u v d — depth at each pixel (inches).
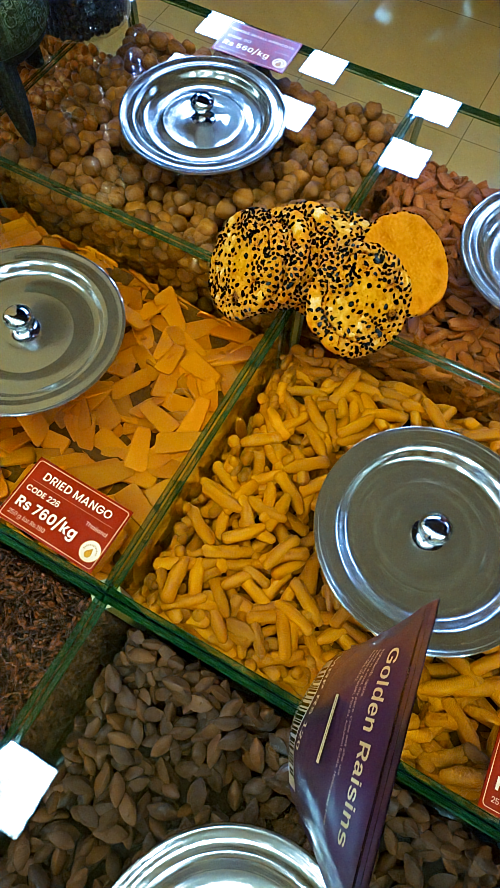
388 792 8.71
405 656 10.31
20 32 21.32
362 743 10.23
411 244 21.04
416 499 19.02
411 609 17.68
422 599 17.79
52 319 21.59
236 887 14.90
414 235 21.11
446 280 21.61
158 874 14.65
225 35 27.70
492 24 85.10
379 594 17.82
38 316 21.59
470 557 18.30
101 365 20.46
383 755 9.53
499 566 18.25
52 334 21.32
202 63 26.88
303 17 85.22
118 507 18.42
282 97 25.99
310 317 19.60
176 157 25.03
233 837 14.98
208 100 24.86
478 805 15.37
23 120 23.61
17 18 20.95
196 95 24.89
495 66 81.53
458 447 19.42
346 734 10.87
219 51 27.29
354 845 9.23
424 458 19.59
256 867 14.86
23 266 22.29
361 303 19.61
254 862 14.82
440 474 19.44
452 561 18.22
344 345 20.15
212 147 25.28
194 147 25.27
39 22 21.88
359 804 9.59
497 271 22.88
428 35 83.99
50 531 18.08
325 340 19.97
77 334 21.40
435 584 17.95
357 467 19.06
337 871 9.43
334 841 9.82
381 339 20.40
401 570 18.10
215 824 15.05
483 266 22.51
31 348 21.06
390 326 20.27
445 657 16.79
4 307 21.78
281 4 86.32
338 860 9.49
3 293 22.08
